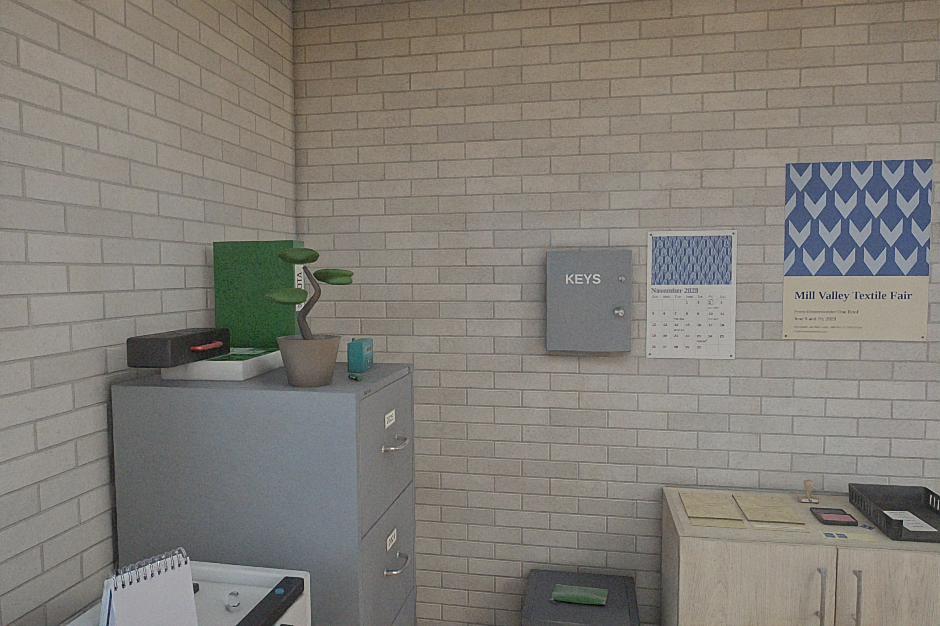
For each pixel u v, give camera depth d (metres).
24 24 1.318
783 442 2.262
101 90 1.531
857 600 1.758
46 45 1.373
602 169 2.323
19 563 1.314
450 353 2.472
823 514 2.013
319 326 2.567
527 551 2.461
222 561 1.499
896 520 1.834
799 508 2.104
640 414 2.350
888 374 2.184
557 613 2.105
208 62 1.961
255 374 1.644
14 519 1.302
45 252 1.376
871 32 2.131
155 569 1.155
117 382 1.591
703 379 2.301
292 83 2.515
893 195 2.147
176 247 1.817
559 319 2.294
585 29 2.305
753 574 1.846
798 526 1.952
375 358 2.530
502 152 2.388
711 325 2.281
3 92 1.272
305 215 2.550
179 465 1.505
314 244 2.550
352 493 1.426
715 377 2.292
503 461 2.458
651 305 2.316
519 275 2.403
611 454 2.378
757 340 2.258
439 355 2.480
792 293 2.225
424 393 2.501
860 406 2.207
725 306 2.268
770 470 2.276
